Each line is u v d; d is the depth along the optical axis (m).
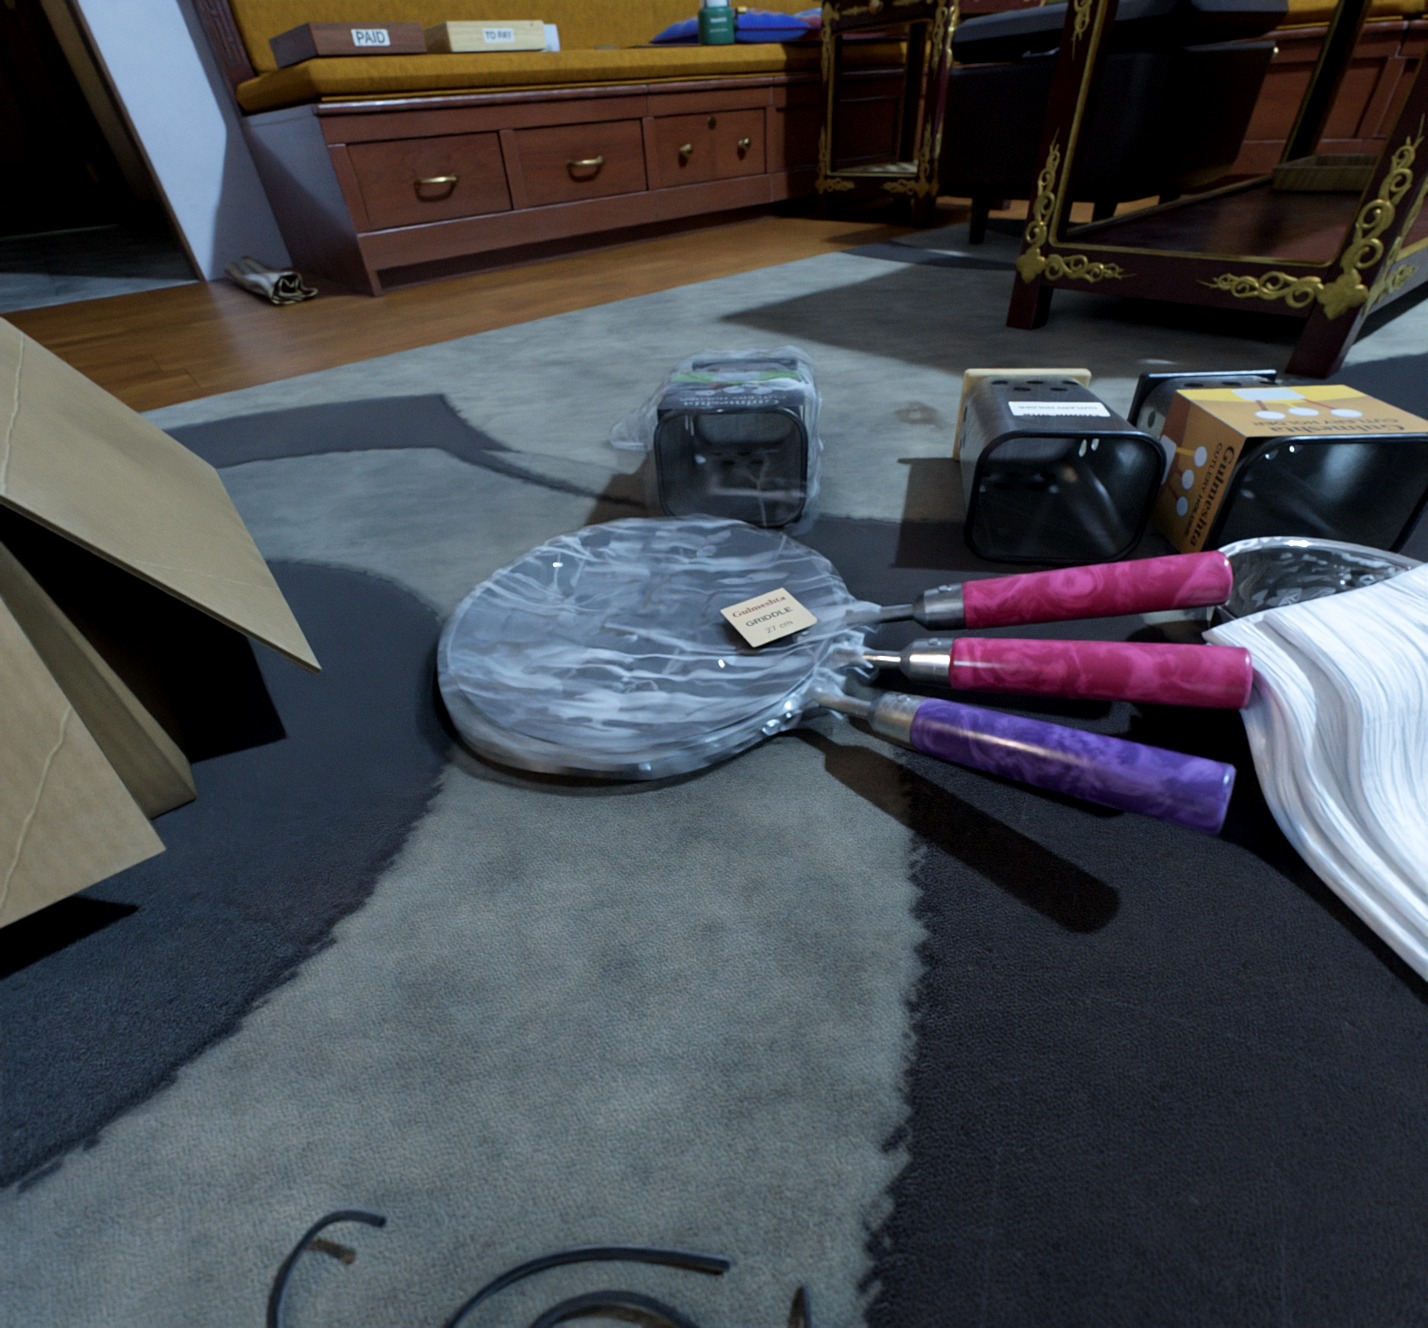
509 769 0.422
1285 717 0.331
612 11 2.354
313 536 0.685
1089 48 0.880
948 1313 0.222
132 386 1.203
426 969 0.325
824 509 0.658
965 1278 0.228
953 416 0.823
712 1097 0.275
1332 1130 0.253
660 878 0.356
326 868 0.373
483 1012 0.307
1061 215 1.000
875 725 0.385
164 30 1.833
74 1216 0.258
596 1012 0.304
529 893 0.354
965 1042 0.285
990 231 1.842
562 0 2.252
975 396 0.638
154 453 0.567
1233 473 0.493
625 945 0.328
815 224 2.197
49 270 2.544
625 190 1.968
